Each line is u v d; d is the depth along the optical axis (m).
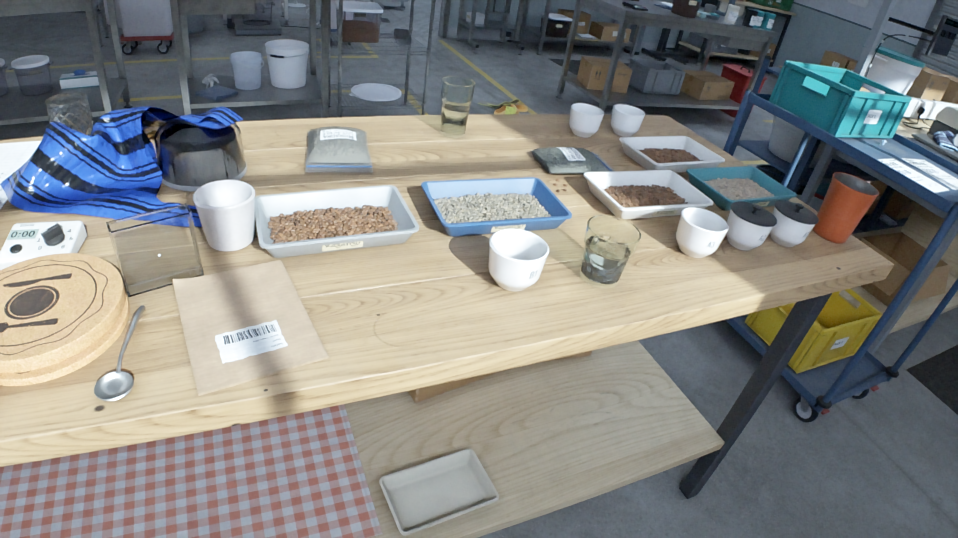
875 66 2.527
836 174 1.064
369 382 0.615
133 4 4.006
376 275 0.761
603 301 0.789
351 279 0.746
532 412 1.419
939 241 1.354
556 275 0.826
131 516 1.015
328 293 0.715
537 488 1.234
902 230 2.927
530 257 0.800
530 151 1.206
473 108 4.127
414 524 1.116
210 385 0.558
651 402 1.507
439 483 1.205
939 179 1.546
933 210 1.923
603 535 1.461
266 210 0.830
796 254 1.005
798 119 1.710
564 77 4.544
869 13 6.058
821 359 1.945
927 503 1.662
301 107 3.681
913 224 2.862
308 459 1.203
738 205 0.975
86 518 0.988
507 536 1.423
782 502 1.617
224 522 1.048
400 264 0.791
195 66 4.159
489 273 0.805
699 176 1.190
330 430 1.277
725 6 6.479
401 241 0.823
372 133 1.164
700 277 0.883
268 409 0.577
